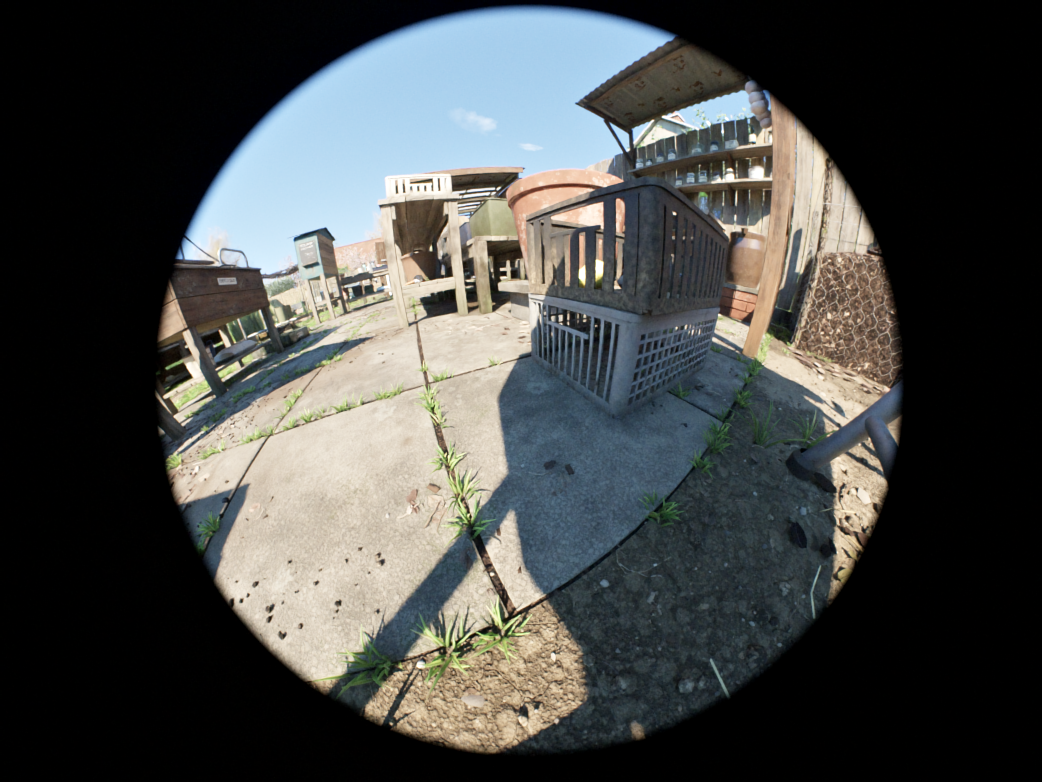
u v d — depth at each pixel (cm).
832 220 49.5
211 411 34.1
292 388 47.7
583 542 16.9
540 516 19.9
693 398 36.1
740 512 15.7
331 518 16.9
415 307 176.2
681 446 26.1
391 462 26.0
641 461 25.0
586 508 20.3
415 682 6.1
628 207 19.6
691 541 15.0
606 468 24.8
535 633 10.2
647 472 23.3
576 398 38.9
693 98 75.5
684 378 41.6
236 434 26.4
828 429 21.1
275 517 14.6
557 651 8.9
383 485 22.4
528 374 47.9
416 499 21.2
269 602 6.8
